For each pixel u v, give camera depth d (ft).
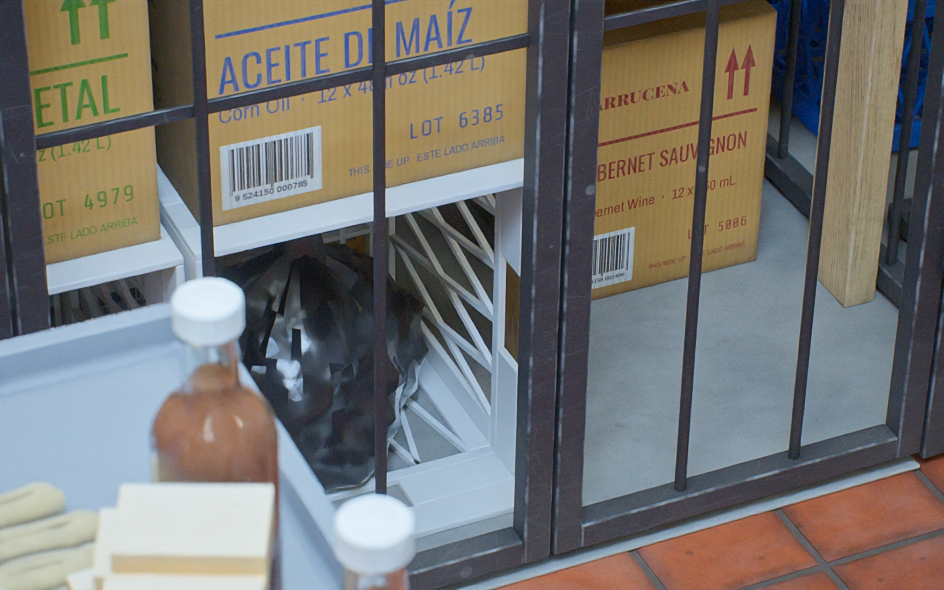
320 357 8.749
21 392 4.904
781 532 8.889
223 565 3.822
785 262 10.177
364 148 8.085
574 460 8.480
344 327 8.781
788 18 10.892
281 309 8.781
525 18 8.087
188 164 7.968
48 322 7.402
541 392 8.277
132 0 7.507
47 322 7.401
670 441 9.276
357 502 3.642
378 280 7.837
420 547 8.801
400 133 8.111
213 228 8.012
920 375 8.928
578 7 7.594
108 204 7.814
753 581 8.690
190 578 3.770
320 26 7.802
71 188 7.737
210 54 7.699
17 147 7.081
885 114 9.525
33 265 7.288
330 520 4.506
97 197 7.787
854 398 9.490
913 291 8.744
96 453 4.762
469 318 9.174
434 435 9.285
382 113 7.539
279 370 8.764
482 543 8.563
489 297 9.963
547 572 8.693
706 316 9.883
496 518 8.926
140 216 7.882
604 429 9.325
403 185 8.219
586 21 7.630
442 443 9.249
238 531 3.850
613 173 9.677
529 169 7.873
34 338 4.915
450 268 10.113
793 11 10.171
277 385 8.778
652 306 9.930
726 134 9.806
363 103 8.000
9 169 7.105
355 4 7.814
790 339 9.773
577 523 8.627
